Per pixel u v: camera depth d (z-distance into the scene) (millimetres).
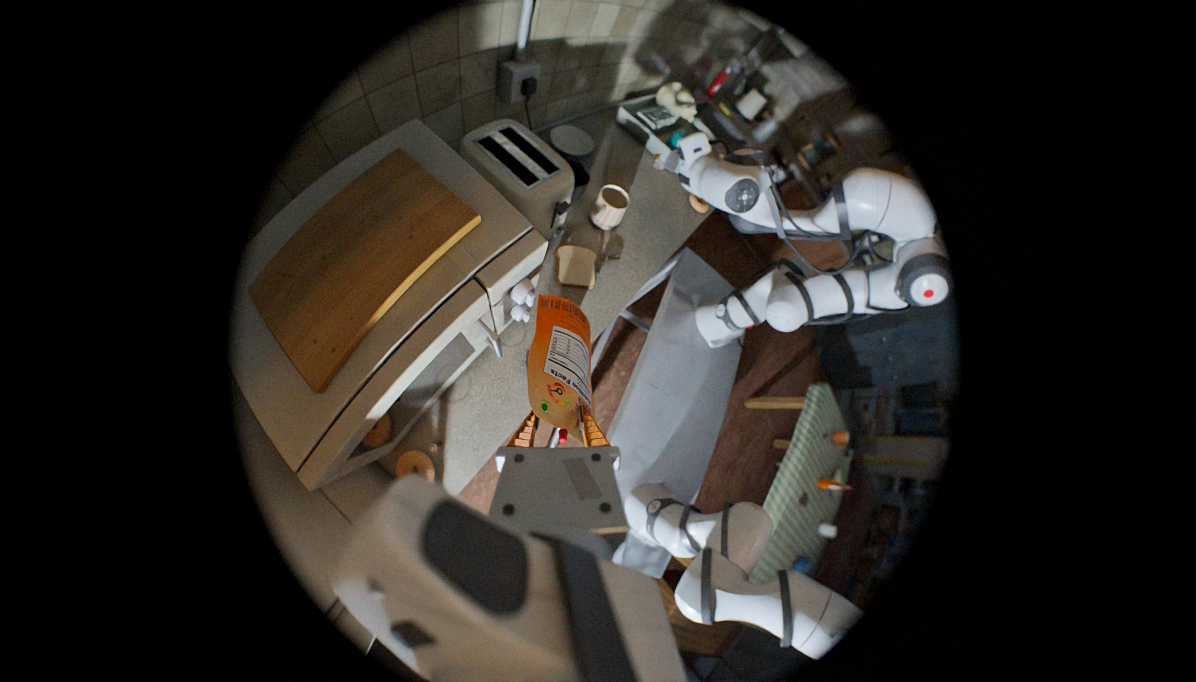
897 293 316
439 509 50
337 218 221
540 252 341
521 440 192
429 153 288
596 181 704
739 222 474
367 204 237
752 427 1991
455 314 281
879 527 2929
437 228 268
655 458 726
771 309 532
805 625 205
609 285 661
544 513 111
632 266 695
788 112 1444
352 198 229
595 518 110
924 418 2061
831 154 1265
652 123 747
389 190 249
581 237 655
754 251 2352
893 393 4303
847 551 2647
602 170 720
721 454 1830
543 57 416
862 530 2934
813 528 1118
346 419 218
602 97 717
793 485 1074
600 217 612
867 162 1246
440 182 275
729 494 1813
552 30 354
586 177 620
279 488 183
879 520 3017
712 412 823
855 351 2157
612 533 104
